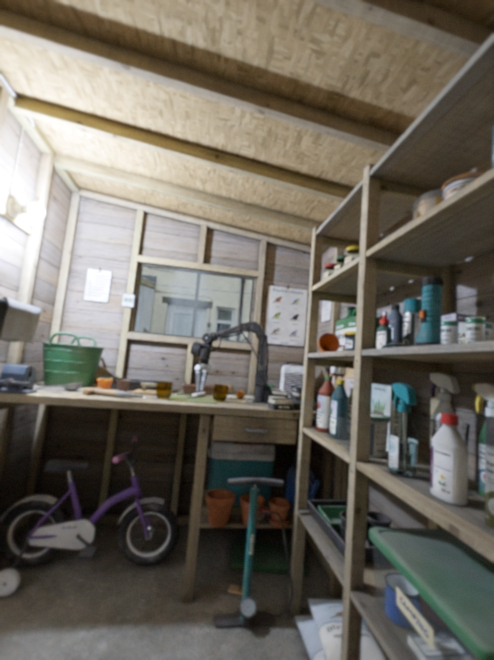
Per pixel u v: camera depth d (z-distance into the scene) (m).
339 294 1.562
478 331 0.652
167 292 6.907
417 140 0.889
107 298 2.138
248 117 1.289
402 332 1.164
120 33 1.041
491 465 0.594
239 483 1.364
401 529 0.921
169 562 1.668
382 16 0.807
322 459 2.004
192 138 1.472
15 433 1.754
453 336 0.703
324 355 1.297
